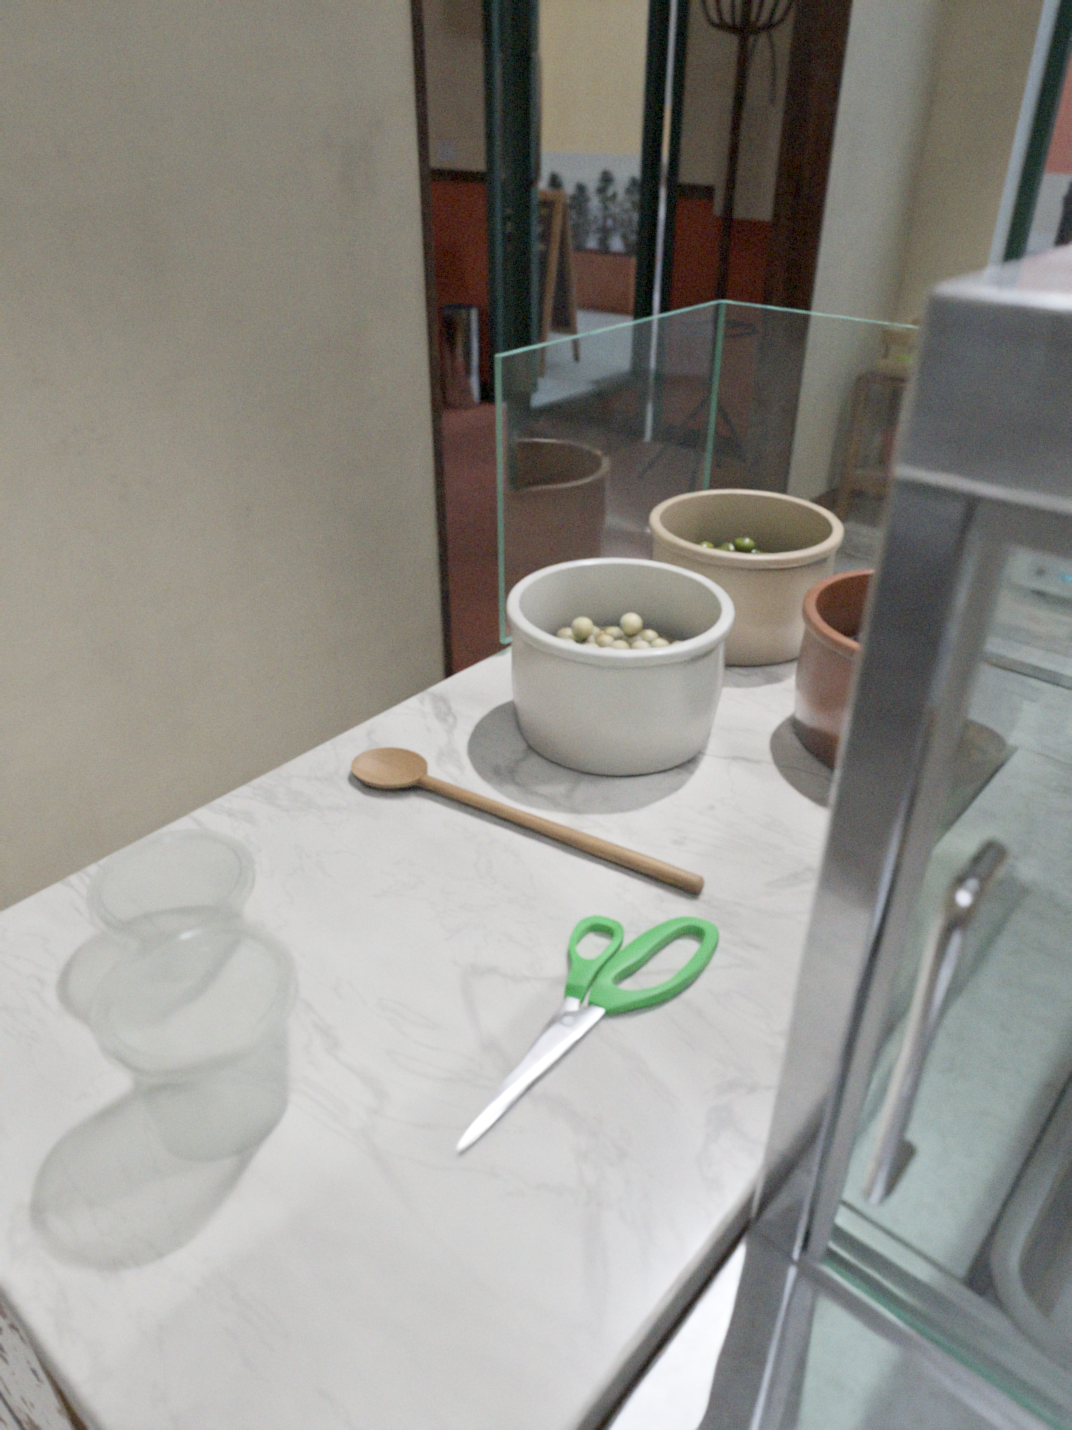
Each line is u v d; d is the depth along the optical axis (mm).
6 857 1818
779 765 889
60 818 1873
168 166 1615
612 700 825
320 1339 481
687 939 707
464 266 5111
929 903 738
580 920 711
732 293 4222
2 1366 1314
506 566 3516
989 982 673
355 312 1981
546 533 3777
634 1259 514
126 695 1889
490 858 782
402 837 804
